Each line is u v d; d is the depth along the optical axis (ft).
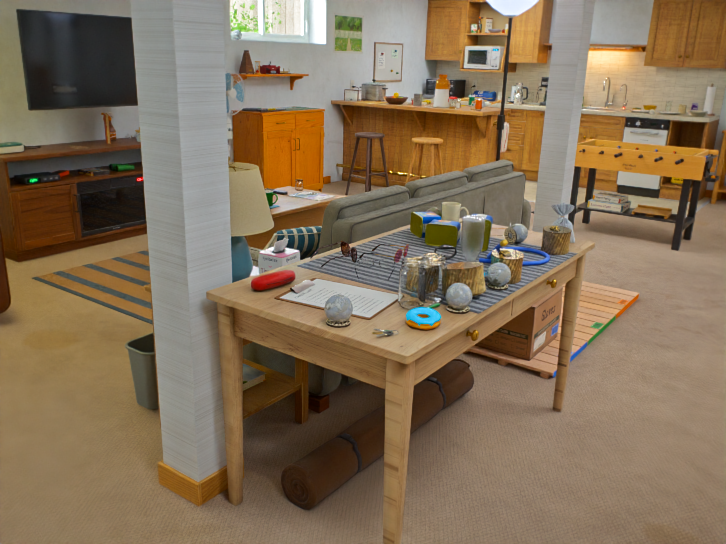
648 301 14.104
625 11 25.570
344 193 24.182
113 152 18.280
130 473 7.907
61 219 15.919
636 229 20.163
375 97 25.155
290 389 8.745
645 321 13.008
